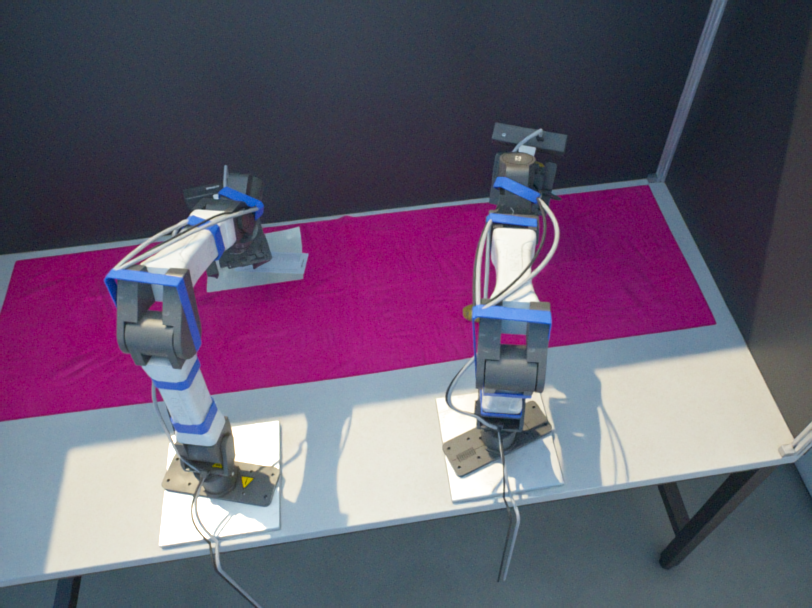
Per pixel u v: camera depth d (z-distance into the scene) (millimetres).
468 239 1521
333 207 1551
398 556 1883
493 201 1216
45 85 1199
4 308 1420
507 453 1192
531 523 1934
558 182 1598
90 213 1453
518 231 990
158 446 1226
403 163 1476
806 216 1102
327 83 1284
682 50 1348
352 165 1458
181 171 1400
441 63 1287
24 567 1100
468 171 1525
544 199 1182
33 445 1231
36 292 1445
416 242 1517
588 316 1388
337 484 1179
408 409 1265
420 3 1183
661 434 1228
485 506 1160
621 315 1389
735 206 1317
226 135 1344
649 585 1829
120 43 1157
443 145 1452
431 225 1548
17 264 1493
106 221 1479
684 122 1479
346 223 1544
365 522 1138
